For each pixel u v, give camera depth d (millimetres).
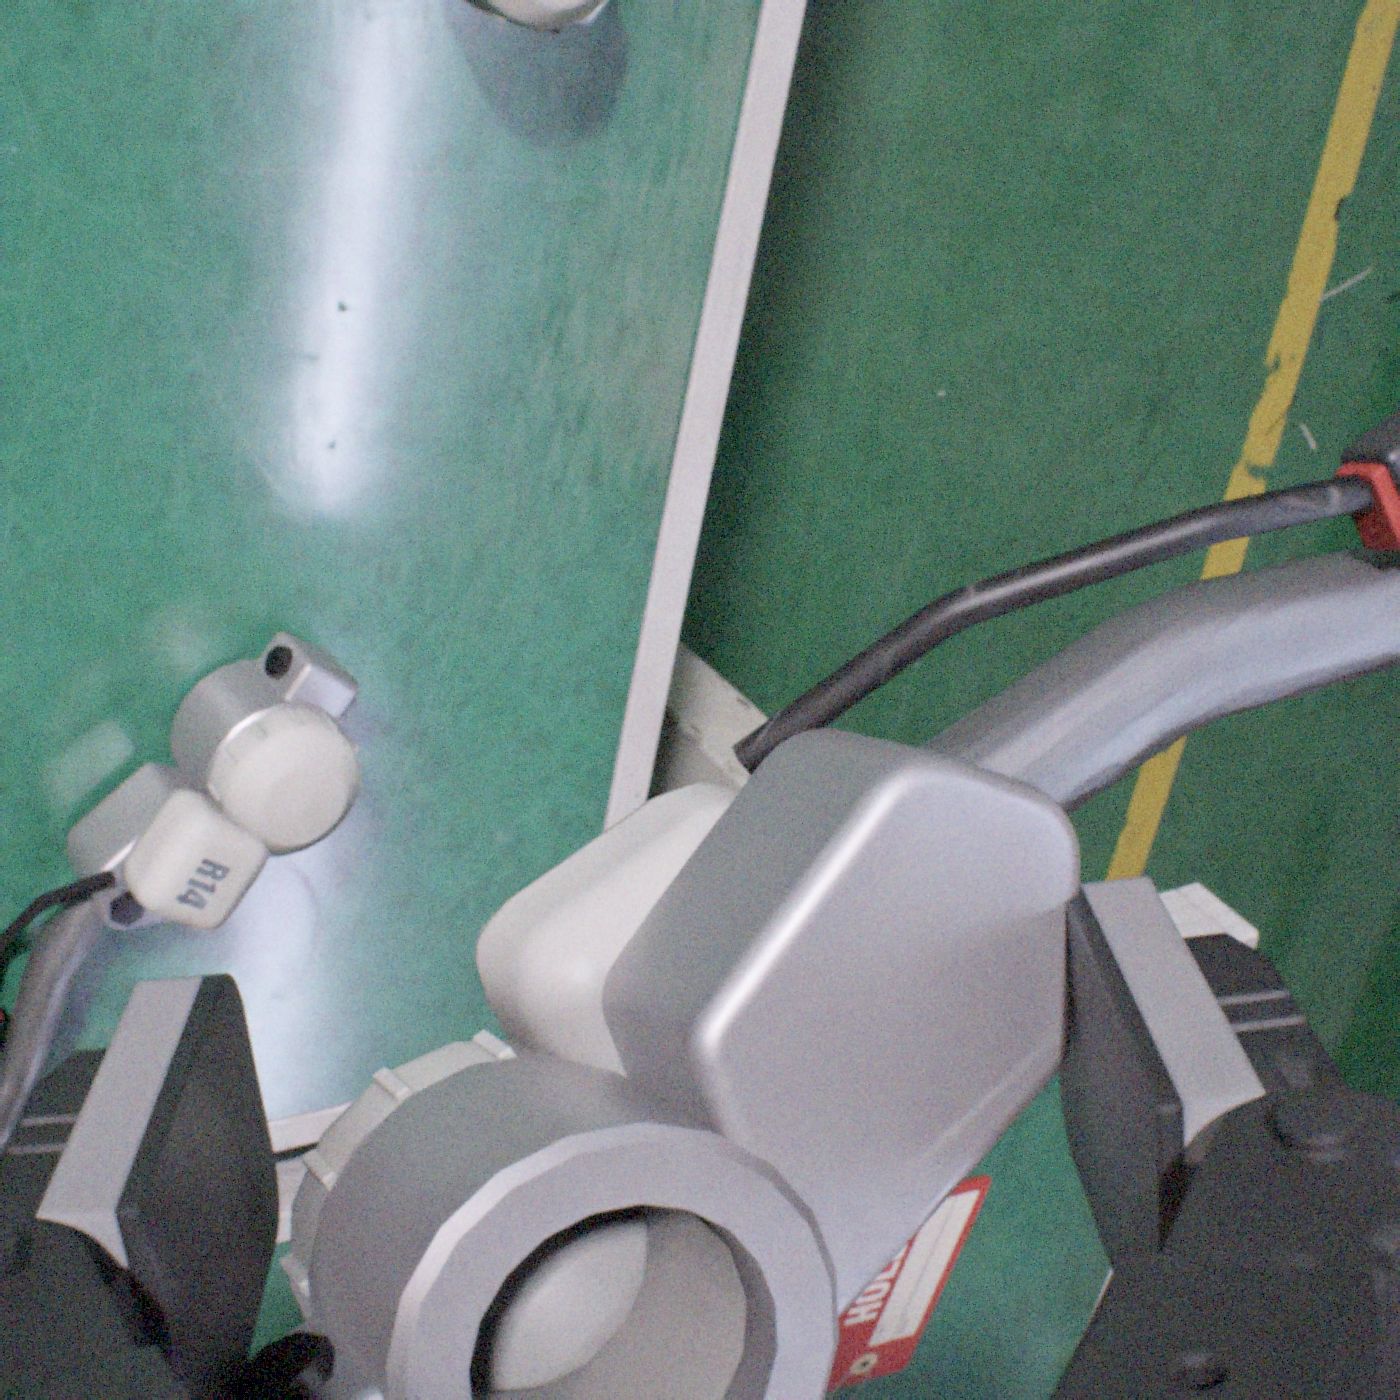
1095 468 1861
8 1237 125
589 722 548
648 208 480
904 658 167
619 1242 182
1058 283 1728
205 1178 149
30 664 453
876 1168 156
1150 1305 102
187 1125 146
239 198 426
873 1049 155
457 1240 143
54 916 477
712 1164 150
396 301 458
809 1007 153
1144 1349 99
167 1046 153
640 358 500
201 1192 147
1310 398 1975
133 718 474
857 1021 154
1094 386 1810
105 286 420
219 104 413
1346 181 1854
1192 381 1874
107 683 466
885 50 1521
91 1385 104
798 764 164
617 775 563
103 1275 132
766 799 164
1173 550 165
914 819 154
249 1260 159
